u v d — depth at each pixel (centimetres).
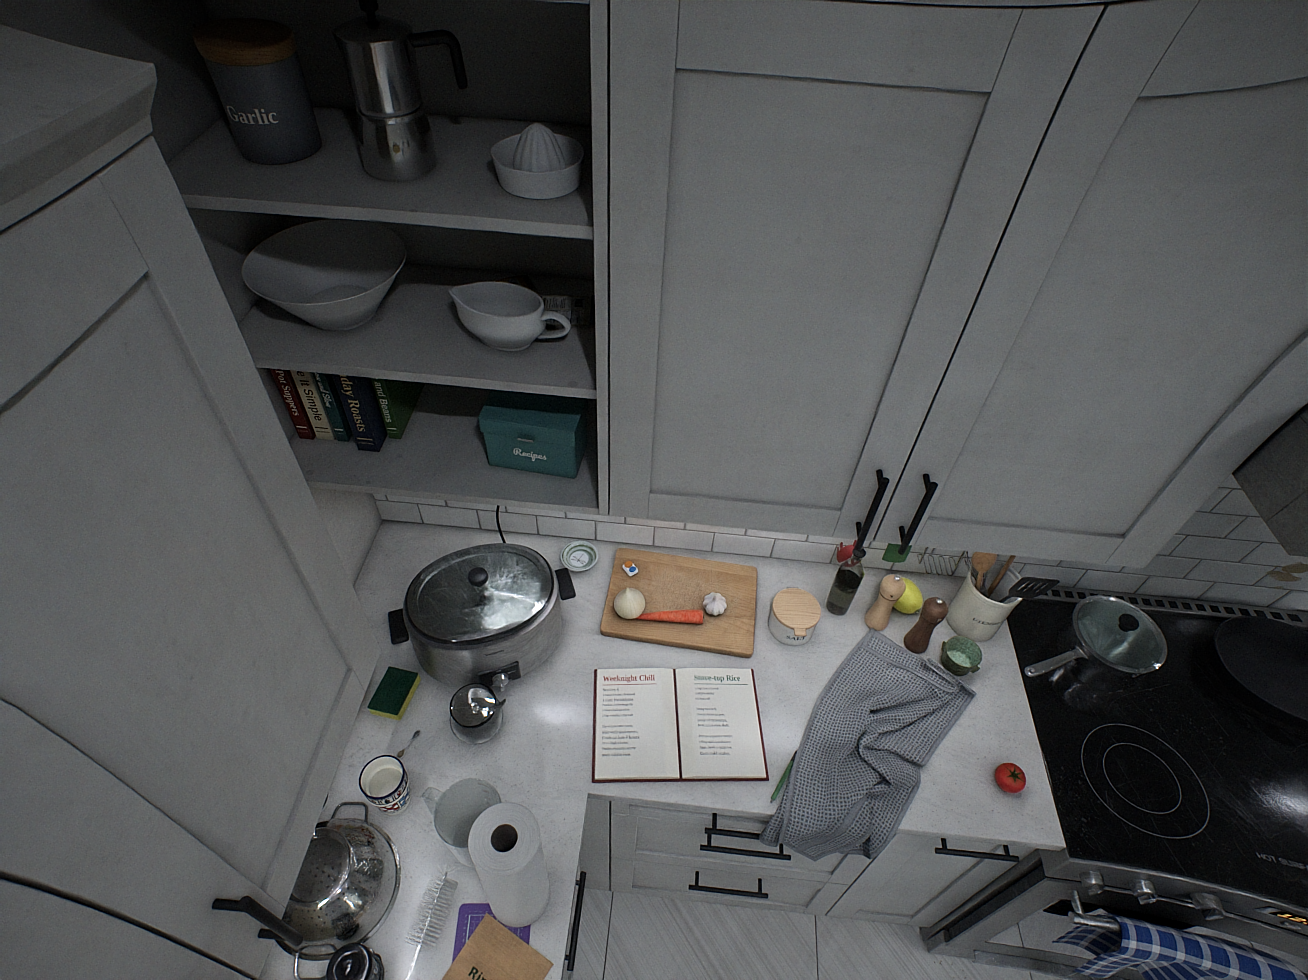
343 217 95.8
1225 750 159.0
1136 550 125.4
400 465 137.0
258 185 97.7
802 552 185.8
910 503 122.5
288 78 96.1
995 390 105.1
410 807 145.8
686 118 82.3
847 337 101.0
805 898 199.7
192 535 67.0
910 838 157.4
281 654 85.1
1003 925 177.3
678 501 127.9
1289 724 163.9
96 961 60.8
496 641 150.7
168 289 59.7
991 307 94.7
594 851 185.2
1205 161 80.7
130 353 57.3
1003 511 122.9
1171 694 167.0
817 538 181.2
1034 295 92.8
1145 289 91.6
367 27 87.8
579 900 142.1
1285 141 79.6
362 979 118.4
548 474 136.4
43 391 50.1
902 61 75.2
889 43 74.2
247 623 77.4
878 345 101.5
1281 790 154.5
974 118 79.2
